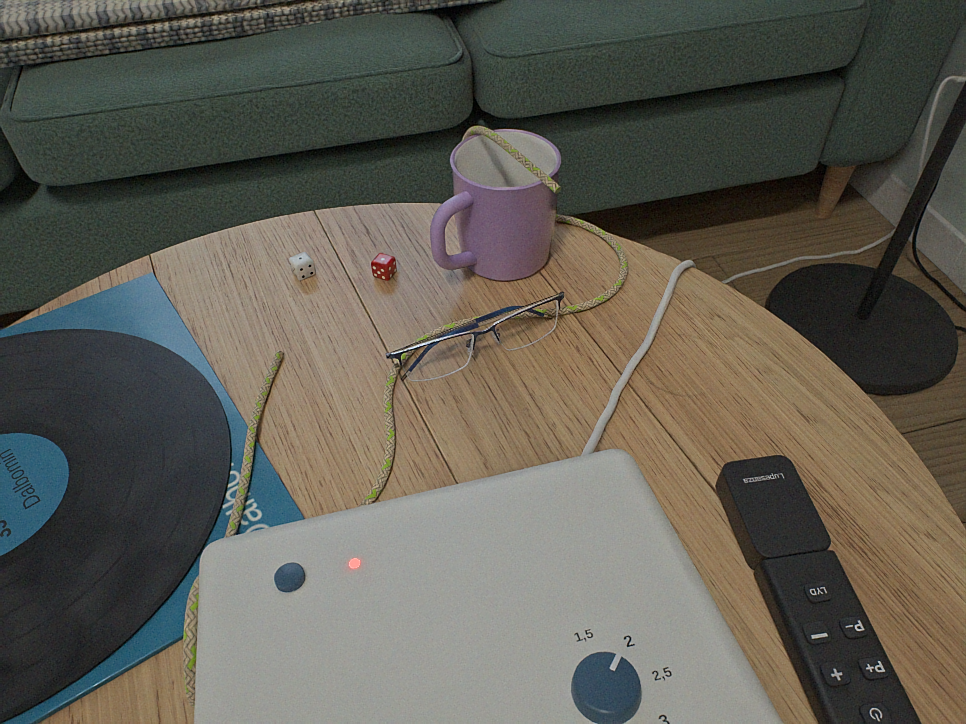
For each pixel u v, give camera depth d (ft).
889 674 1.254
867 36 3.517
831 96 3.680
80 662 1.327
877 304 3.872
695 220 4.512
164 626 1.375
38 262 3.223
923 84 3.691
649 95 3.303
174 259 2.111
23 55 2.845
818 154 3.940
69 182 2.919
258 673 1.047
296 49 2.968
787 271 4.183
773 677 1.310
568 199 3.710
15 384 1.774
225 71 2.899
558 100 3.199
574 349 1.850
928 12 3.406
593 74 3.155
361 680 1.032
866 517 1.520
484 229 1.889
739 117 3.626
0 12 2.805
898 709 1.219
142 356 1.829
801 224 4.468
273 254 2.120
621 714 0.956
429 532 1.214
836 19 3.276
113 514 1.529
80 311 1.952
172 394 1.744
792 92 3.618
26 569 1.450
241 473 1.578
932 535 1.491
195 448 1.638
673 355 1.831
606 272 2.044
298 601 1.130
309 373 1.810
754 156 3.821
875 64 3.567
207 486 1.571
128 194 3.126
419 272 2.057
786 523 1.436
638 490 1.261
